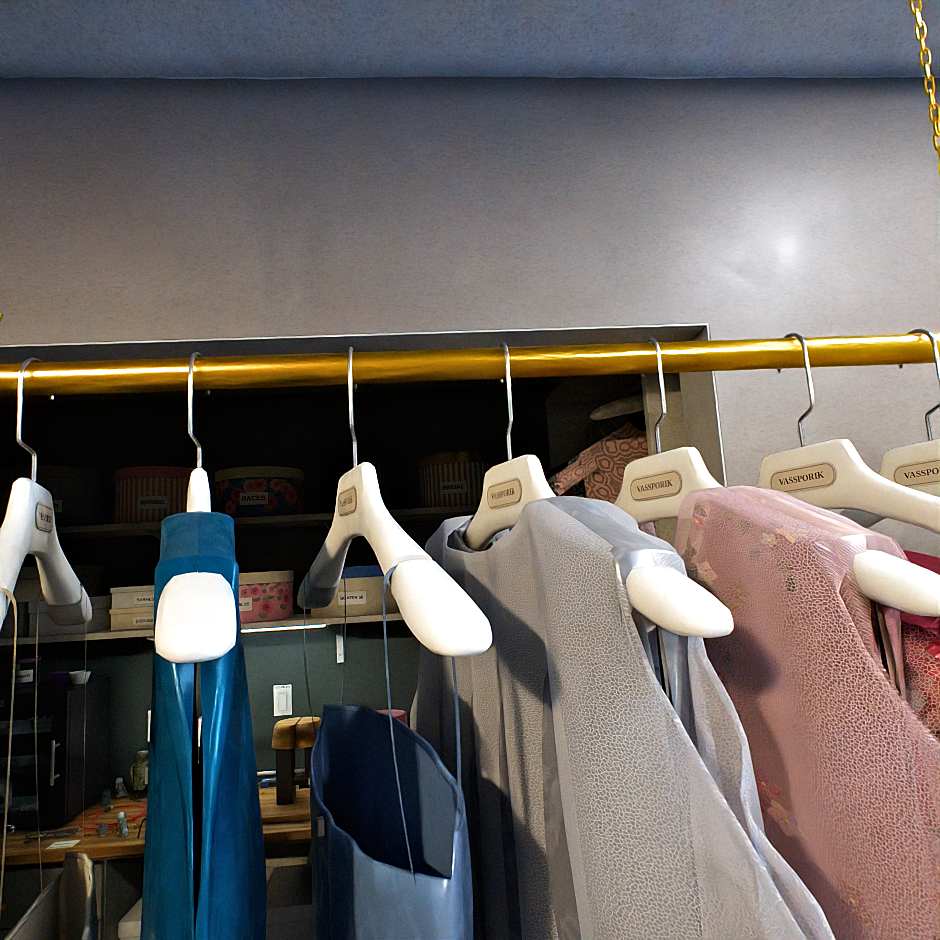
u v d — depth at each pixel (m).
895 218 1.027
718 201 1.010
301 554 2.659
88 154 0.950
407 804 0.485
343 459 2.385
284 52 0.943
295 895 2.172
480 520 0.546
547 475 1.808
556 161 1.000
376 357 0.503
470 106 1.003
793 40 0.976
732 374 0.971
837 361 0.535
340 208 0.965
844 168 1.033
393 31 0.917
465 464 2.410
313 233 0.957
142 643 2.568
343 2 0.866
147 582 2.602
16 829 2.175
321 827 0.455
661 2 0.895
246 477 2.347
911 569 0.337
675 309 0.979
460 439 2.773
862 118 1.049
